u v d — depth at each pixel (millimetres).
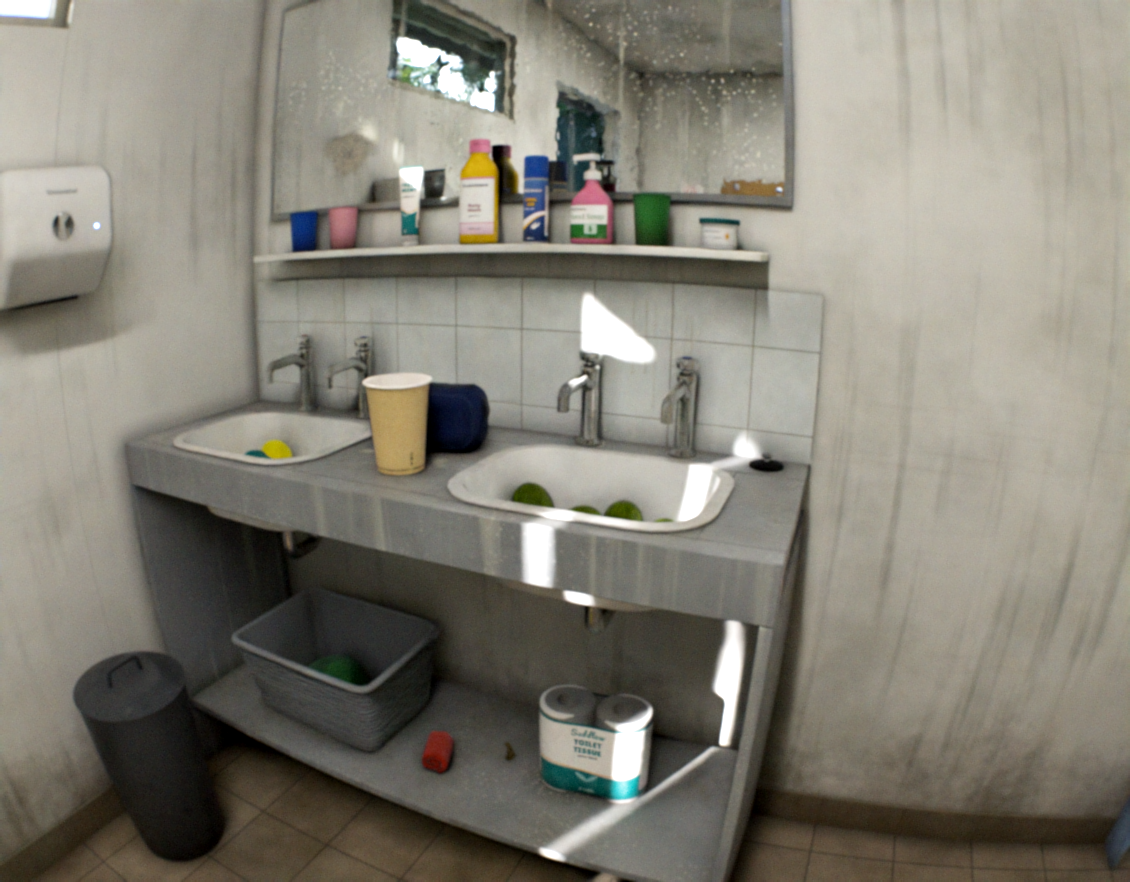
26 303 957
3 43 801
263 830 1356
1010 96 941
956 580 1202
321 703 1395
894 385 1166
